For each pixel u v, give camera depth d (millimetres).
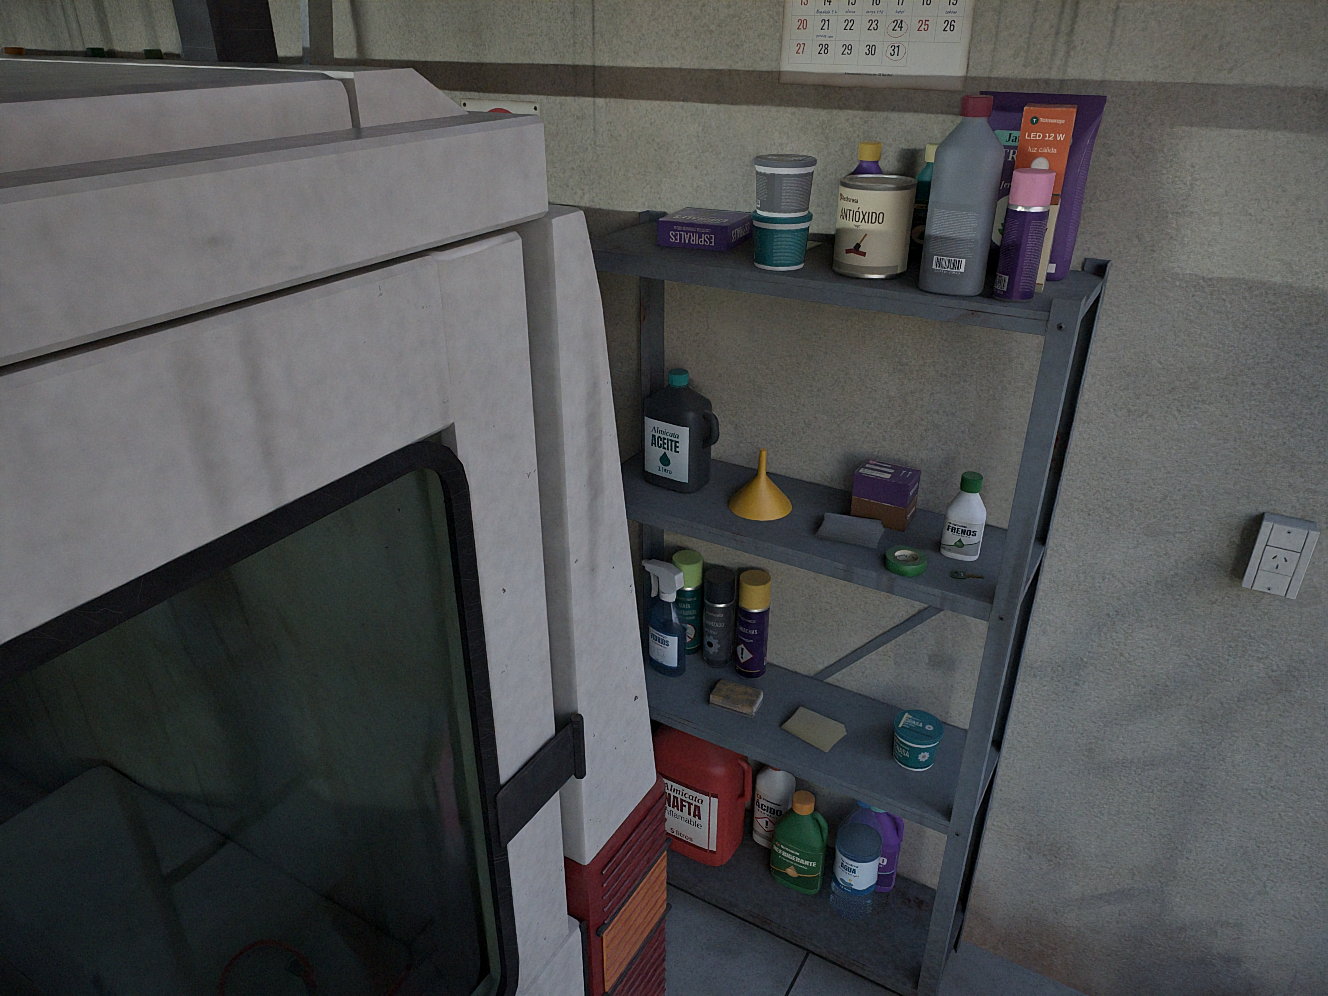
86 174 333
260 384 410
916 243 1462
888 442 1703
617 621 742
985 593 1464
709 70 1595
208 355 386
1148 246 1367
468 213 489
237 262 381
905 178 1368
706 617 1992
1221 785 1642
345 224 423
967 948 2079
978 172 1213
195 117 393
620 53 1665
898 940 1960
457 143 471
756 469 1862
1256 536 1443
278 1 2016
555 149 1813
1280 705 1535
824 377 1716
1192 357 1396
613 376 1962
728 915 2156
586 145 1774
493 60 1803
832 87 1504
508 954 726
